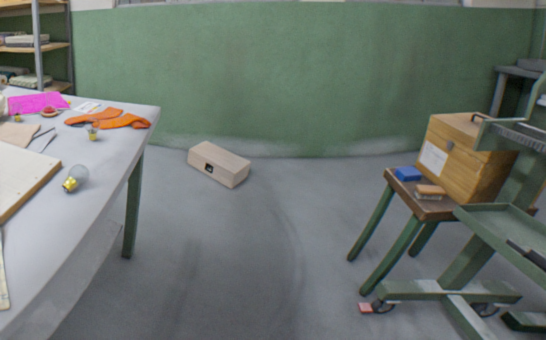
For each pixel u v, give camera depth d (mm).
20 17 2736
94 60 2277
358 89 984
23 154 563
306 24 1244
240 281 583
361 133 940
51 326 458
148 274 785
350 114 1023
